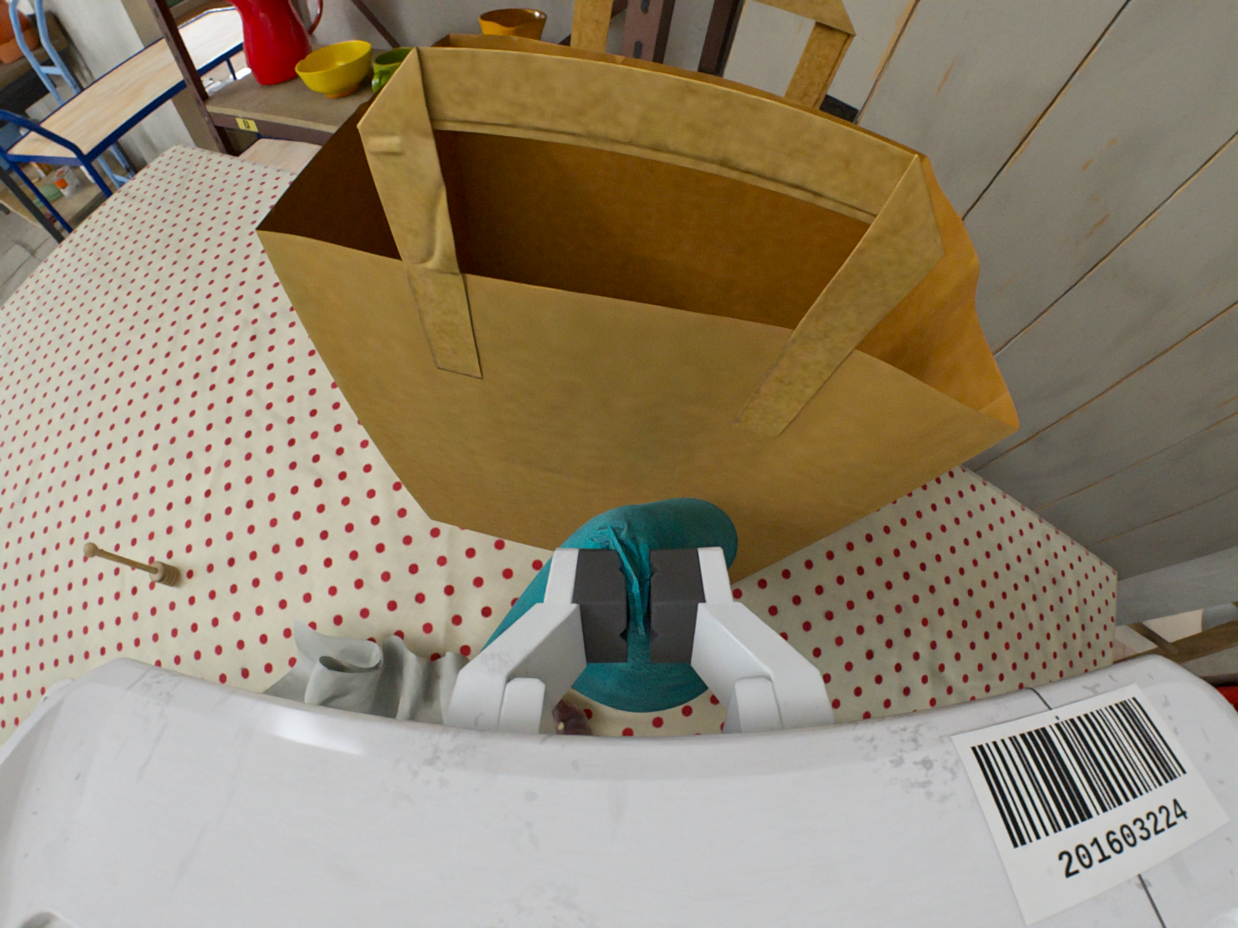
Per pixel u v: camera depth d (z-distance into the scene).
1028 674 0.413
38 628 0.284
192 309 0.447
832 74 0.170
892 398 0.137
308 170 0.134
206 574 0.347
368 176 0.176
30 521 0.318
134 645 0.307
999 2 0.227
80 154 0.580
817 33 0.154
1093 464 0.534
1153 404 0.408
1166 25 0.161
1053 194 0.328
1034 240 0.376
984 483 0.498
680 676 0.131
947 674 0.405
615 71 0.065
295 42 0.619
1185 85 0.182
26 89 0.863
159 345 0.423
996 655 0.418
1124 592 0.689
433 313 0.137
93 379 0.393
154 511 0.356
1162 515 0.505
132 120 0.662
